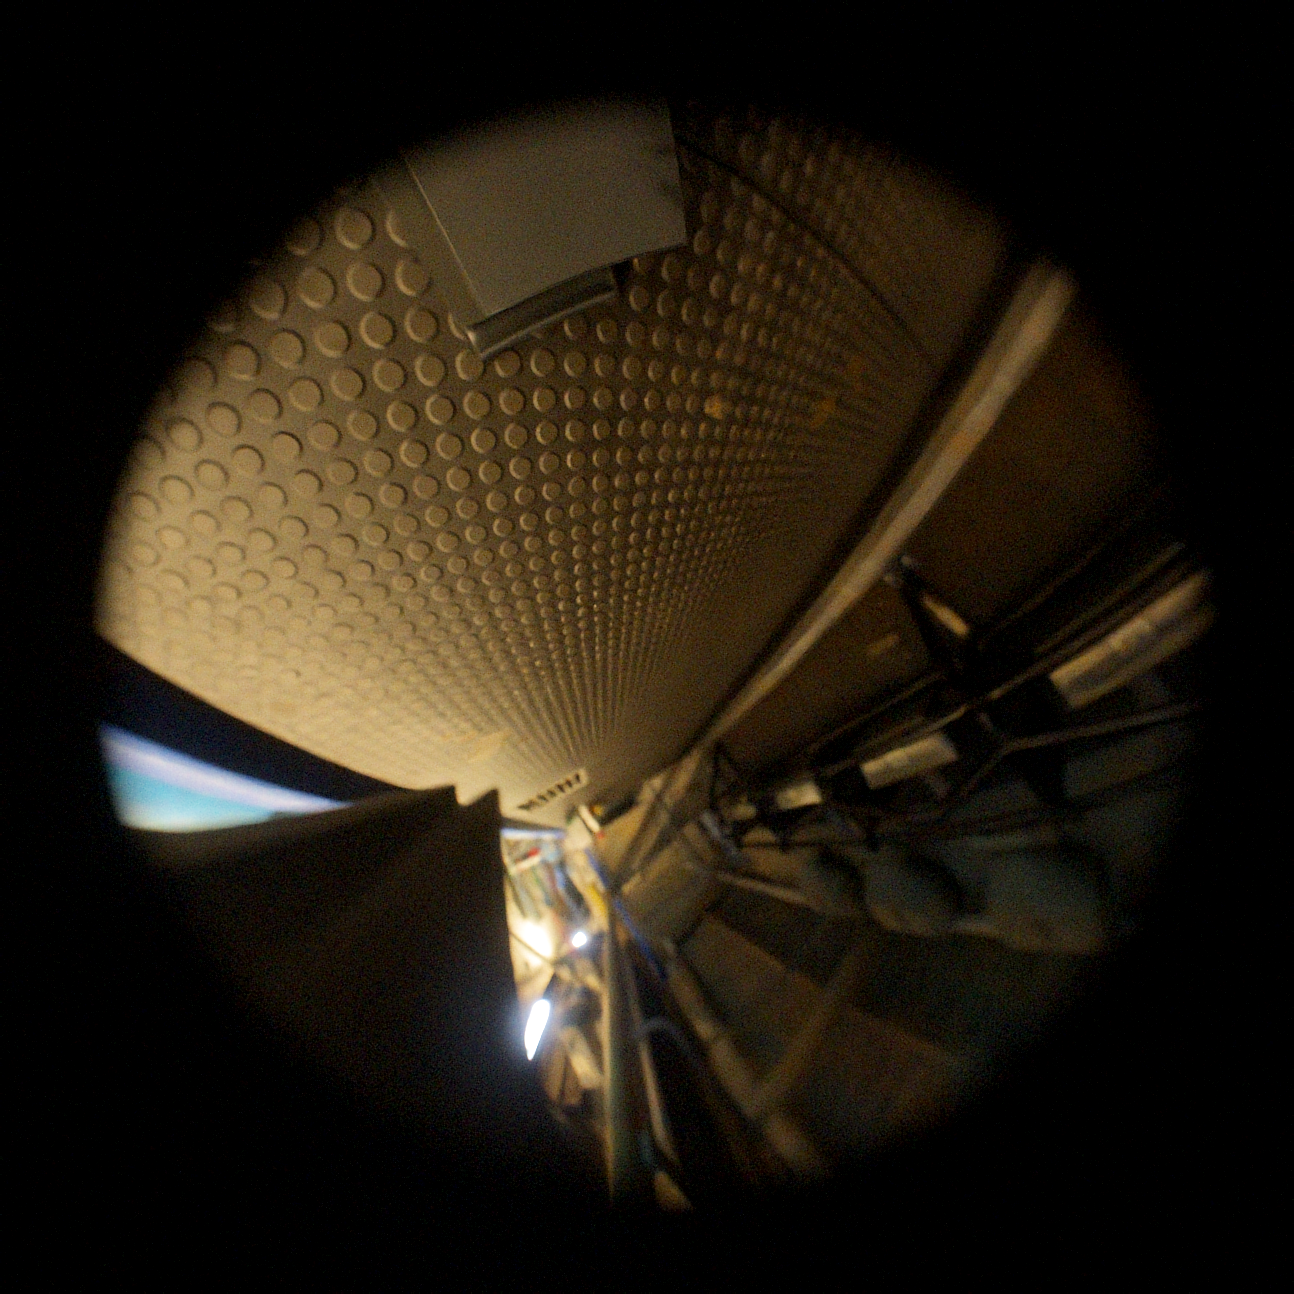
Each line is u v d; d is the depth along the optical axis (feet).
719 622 2.314
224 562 0.341
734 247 0.443
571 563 1.010
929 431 1.900
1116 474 1.073
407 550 0.629
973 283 0.750
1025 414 1.489
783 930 7.552
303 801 0.766
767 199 0.370
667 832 8.542
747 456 1.080
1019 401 1.479
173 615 0.298
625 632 1.588
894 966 3.841
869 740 3.314
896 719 3.143
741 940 8.001
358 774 1.063
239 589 0.391
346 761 0.965
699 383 0.730
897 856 3.774
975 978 2.456
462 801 2.017
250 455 0.282
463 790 1.878
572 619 1.245
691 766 10.004
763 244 0.452
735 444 0.997
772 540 1.774
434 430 0.482
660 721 3.783
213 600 0.356
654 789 9.330
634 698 2.494
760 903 9.857
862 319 0.757
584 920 22.047
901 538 2.958
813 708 5.345
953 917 3.071
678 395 0.731
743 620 2.640
